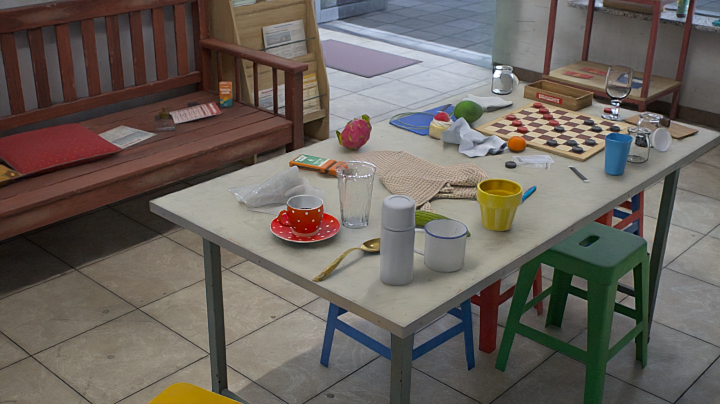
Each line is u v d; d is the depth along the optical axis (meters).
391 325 1.623
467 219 2.029
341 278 1.763
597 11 5.082
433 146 2.464
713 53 4.816
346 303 1.694
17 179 3.123
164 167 3.323
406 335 1.616
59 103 3.634
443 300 1.692
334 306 2.657
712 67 4.842
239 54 3.852
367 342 2.581
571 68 5.033
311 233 1.916
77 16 3.547
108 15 3.654
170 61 4.053
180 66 4.022
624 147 2.243
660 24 4.972
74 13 3.534
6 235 2.912
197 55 4.089
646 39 5.055
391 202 1.691
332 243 1.903
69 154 3.219
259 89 4.202
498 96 2.907
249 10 4.133
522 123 2.629
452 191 2.135
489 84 3.033
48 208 3.001
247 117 3.793
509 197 1.918
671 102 5.065
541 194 2.170
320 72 4.449
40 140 3.317
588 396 2.550
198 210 2.045
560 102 2.802
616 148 2.250
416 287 1.736
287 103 3.752
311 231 1.910
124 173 3.193
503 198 1.916
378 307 1.663
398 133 2.557
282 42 4.307
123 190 3.213
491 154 2.415
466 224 2.004
